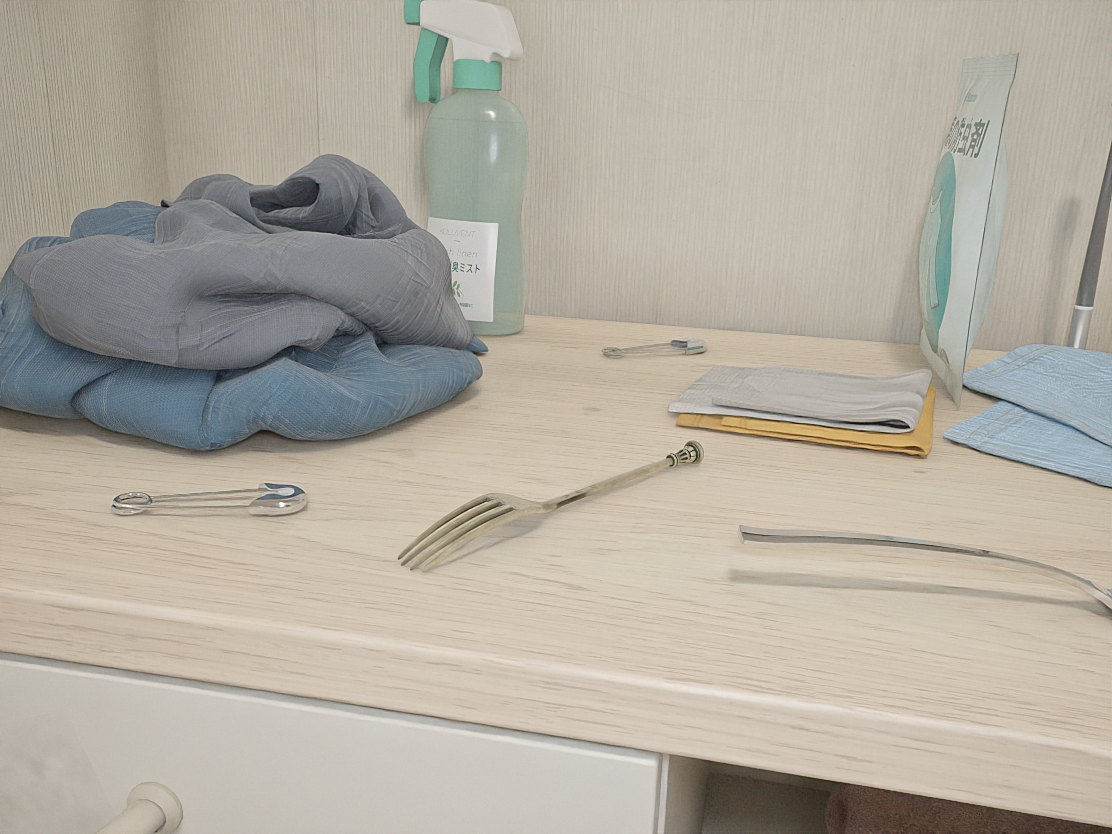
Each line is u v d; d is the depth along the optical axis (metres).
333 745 0.355
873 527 0.436
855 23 0.709
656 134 0.757
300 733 0.356
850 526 0.436
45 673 0.372
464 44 0.696
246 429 0.485
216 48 0.809
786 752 0.317
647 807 0.335
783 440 0.539
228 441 0.485
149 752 0.373
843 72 0.719
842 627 0.354
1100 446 0.534
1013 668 0.334
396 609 0.356
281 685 0.350
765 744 0.317
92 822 0.388
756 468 0.498
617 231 0.784
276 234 0.518
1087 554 0.418
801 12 0.714
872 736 0.309
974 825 0.641
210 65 0.814
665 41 0.738
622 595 0.371
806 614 0.362
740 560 0.401
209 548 0.397
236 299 0.502
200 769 0.370
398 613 0.354
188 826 0.379
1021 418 0.576
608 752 0.334
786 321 0.776
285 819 0.368
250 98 0.815
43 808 0.391
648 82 0.748
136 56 0.796
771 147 0.743
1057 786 0.301
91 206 0.761
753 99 0.737
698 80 0.741
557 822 0.344
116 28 0.771
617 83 0.753
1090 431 0.547
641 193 0.772
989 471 0.505
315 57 0.794
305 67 0.798
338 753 0.355
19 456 0.483
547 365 0.664
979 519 0.448
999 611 0.370
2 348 0.513
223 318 0.488
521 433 0.536
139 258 0.474
